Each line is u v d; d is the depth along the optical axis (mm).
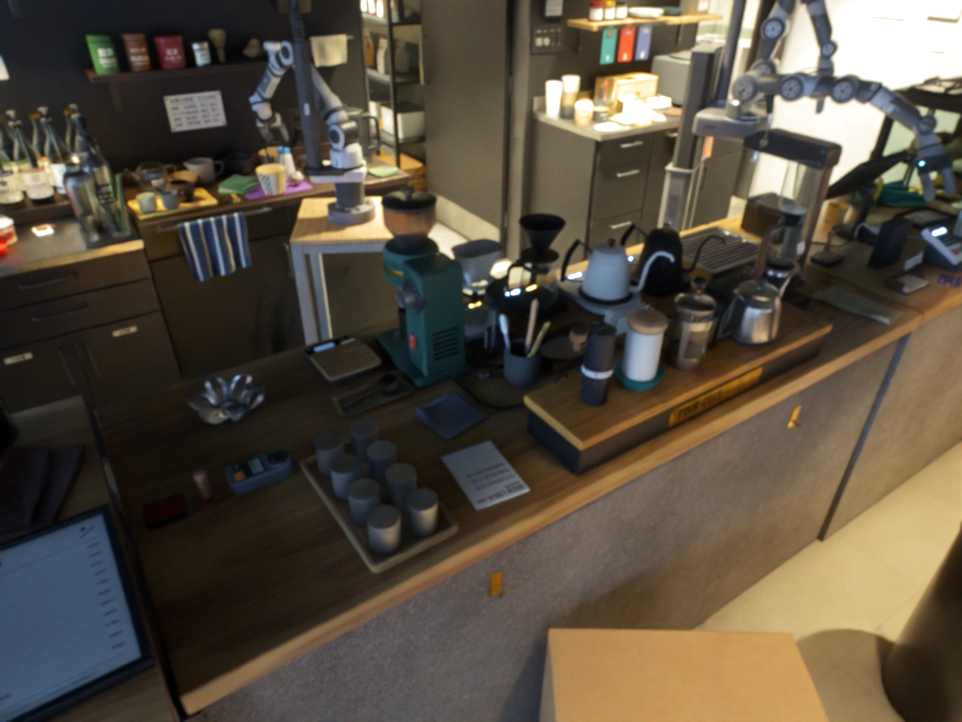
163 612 960
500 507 1142
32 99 2343
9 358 2155
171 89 2570
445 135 4196
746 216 2163
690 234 2085
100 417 1333
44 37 2283
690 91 2570
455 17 3728
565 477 1206
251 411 1356
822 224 2260
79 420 1245
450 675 1281
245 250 2484
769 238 1626
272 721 1034
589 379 1206
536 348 1368
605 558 1423
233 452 1250
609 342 1160
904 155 2092
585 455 1188
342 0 2771
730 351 1405
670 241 1768
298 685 1029
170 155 2676
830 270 1956
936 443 2498
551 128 3479
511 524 1110
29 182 2261
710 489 1566
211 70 2439
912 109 2110
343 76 2919
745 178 5003
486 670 1354
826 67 2546
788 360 1479
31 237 2200
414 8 4413
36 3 2230
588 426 1188
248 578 1012
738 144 3856
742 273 1845
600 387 1211
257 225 2548
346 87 2949
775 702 1251
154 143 2623
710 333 1466
